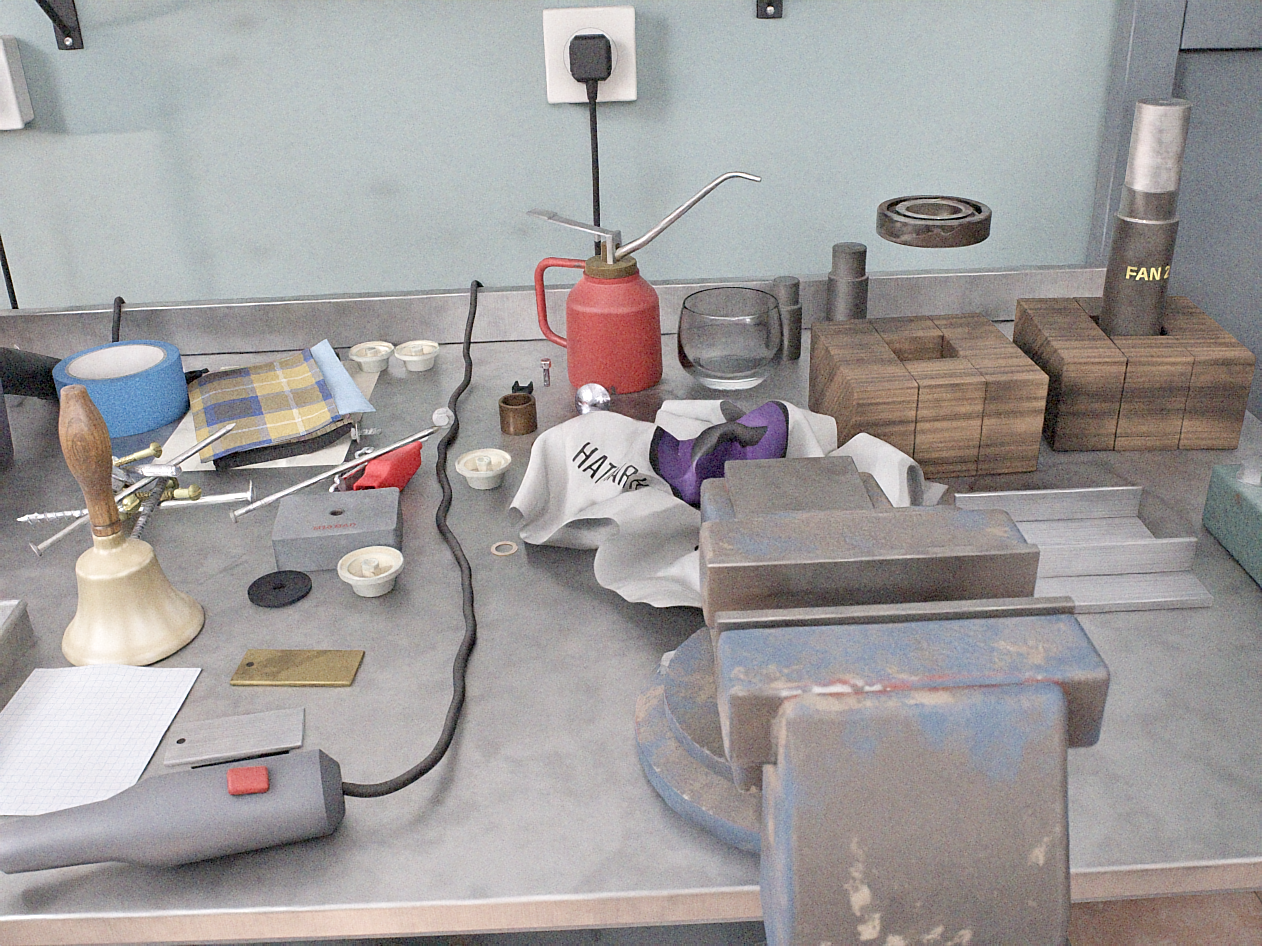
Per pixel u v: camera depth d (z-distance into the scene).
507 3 1.109
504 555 0.786
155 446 0.860
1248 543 0.731
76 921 0.520
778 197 1.200
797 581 0.445
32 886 0.535
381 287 1.230
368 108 1.148
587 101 1.116
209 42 1.116
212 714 0.645
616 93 1.113
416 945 1.326
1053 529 0.779
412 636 0.706
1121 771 0.581
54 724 0.639
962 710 0.374
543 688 0.657
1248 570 0.732
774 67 1.143
